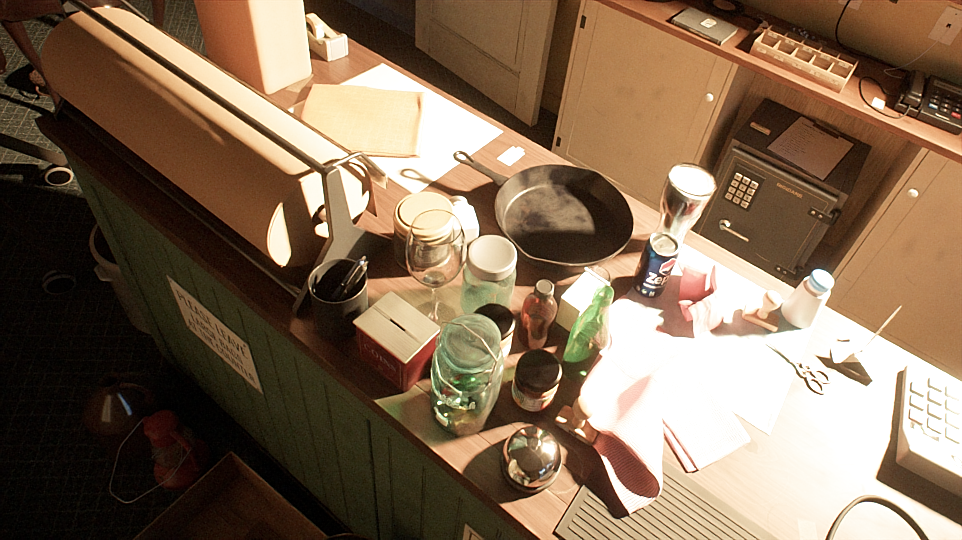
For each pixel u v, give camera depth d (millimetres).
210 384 1577
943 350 2069
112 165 1133
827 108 2272
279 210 878
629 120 2347
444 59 3200
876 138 2224
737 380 997
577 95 2424
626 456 860
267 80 1331
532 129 2955
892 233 1962
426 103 1417
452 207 1042
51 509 1505
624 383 952
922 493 903
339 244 962
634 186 2497
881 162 2256
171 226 1051
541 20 2608
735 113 2434
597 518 803
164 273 1284
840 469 911
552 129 2980
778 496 866
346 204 928
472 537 979
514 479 808
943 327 2028
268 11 1252
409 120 1346
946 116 1798
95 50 1045
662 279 1056
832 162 2116
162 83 997
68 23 1083
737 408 959
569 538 781
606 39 2227
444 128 1366
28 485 1535
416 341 861
